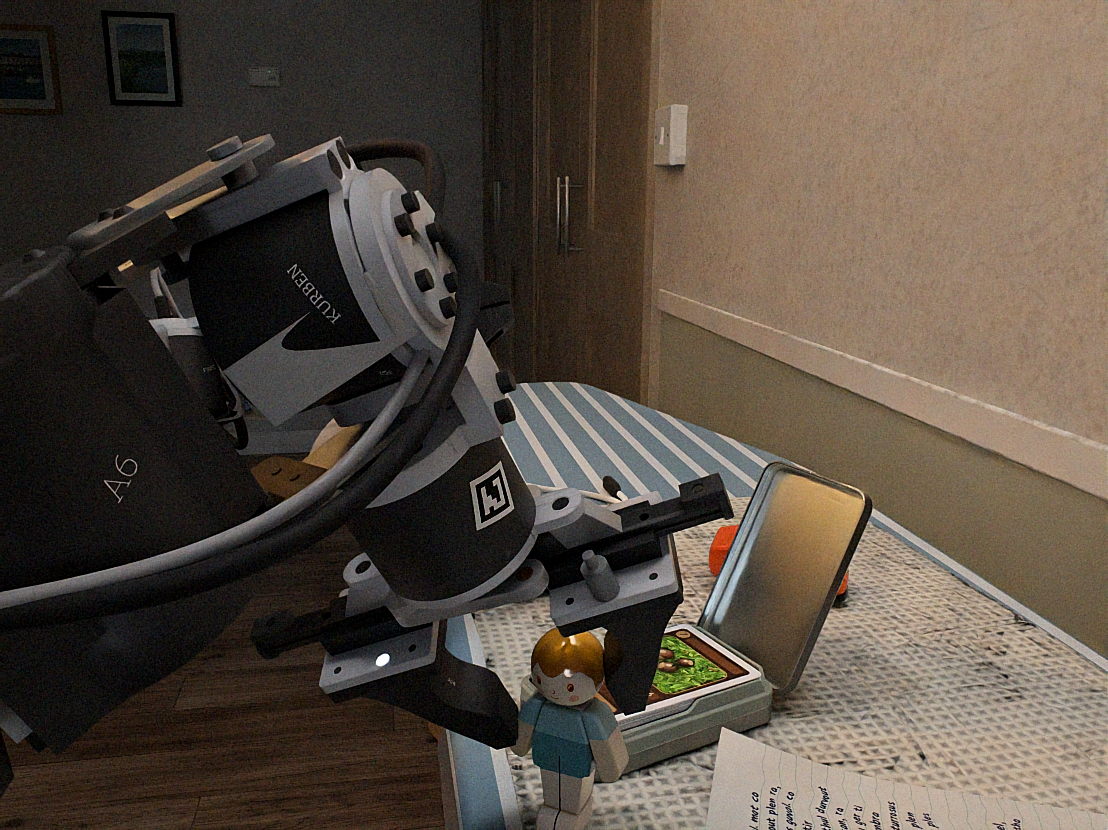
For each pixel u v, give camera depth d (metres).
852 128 0.883
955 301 0.734
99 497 0.194
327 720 1.985
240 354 0.233
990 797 0.392
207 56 3.586
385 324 0.229
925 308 0.775
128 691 0.205
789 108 1.016
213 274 0.233
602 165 1.934
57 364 0.188
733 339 1.184
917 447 0.793
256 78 3.608
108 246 0.201
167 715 2.000
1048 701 0.467
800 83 0.987
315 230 0.227
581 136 2.072
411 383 0.235
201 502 0.216
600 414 1.066
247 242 0.233
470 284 0.249
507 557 0.285
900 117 0.801
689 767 0.411
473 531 0.275
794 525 0.485
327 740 1.913
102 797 1.729
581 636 0.351
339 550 2.921
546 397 1.151
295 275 0.226
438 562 0.276
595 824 0.373
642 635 0.319
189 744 1.896
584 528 0.301
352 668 0.317
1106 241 0.579
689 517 0.298
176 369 0.215
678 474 0.841
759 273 1.112
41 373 0.185
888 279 0.830
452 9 3.705
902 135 0.799
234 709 2.025
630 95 1.703
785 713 0.455
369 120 3.748
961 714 0.455
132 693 0.206
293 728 1.955
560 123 2.358
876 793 0.393
